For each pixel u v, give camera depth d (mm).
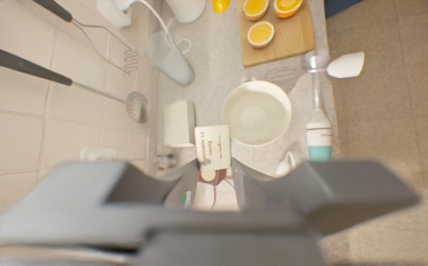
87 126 326
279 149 400
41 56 258
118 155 399
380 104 1022
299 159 382
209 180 335
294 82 404
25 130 236
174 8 488
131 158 444
